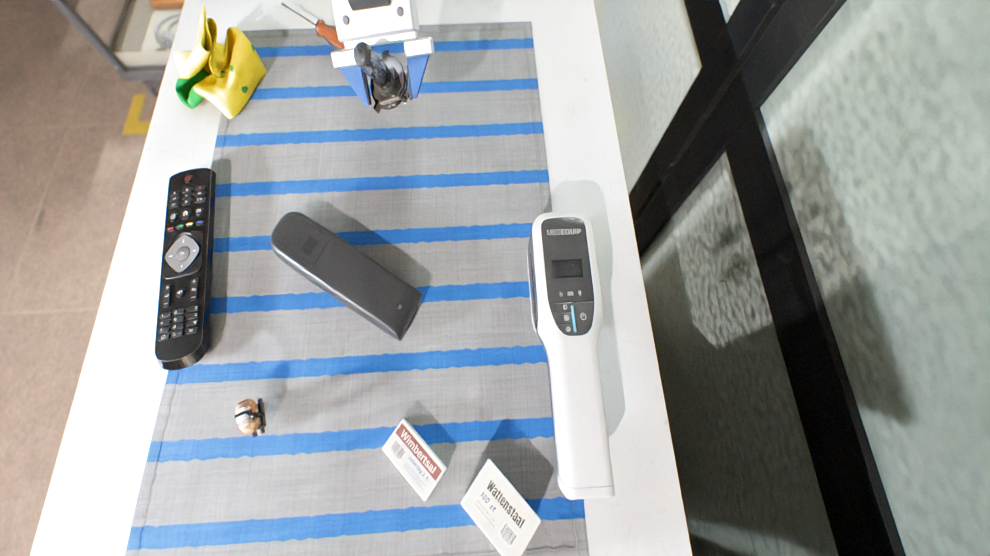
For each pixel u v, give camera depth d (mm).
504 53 507
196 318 374
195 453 354
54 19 1508
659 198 812
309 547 332
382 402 369
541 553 332
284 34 514
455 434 361
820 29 441
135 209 432
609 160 458
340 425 363
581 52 511
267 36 512
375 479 349
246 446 356
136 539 332
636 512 343
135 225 426
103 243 1216
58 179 1286
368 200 437
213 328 390
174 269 387
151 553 329
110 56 1201
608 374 381
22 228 1229
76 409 366
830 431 438
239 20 523
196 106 464
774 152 517
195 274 388
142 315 395
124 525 337
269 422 363
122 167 1303
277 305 398
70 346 1115
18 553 956
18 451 1027
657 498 347
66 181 1284
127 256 415
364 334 390
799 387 478
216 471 349
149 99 1392
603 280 411
